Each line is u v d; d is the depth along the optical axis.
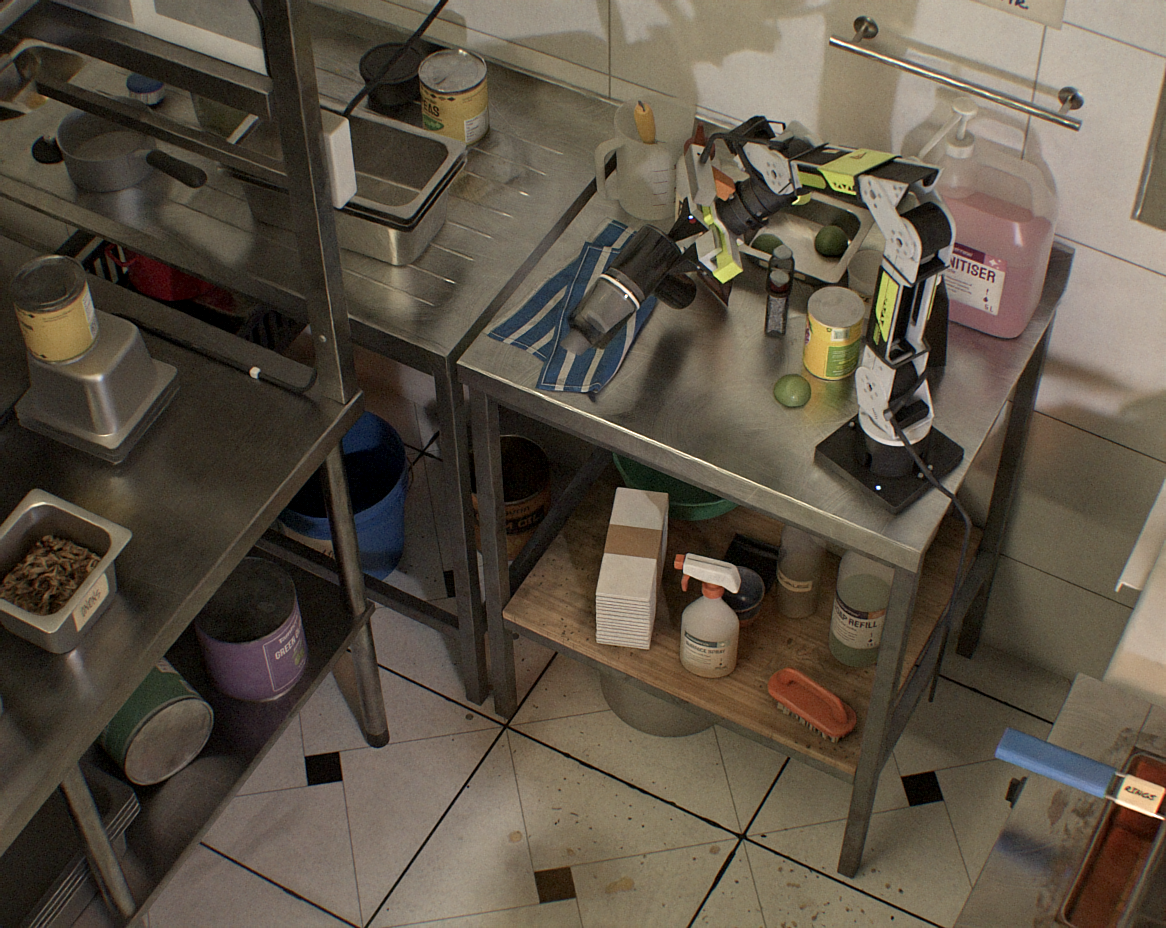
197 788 2.855
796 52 2.760
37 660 2.426
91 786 2.730
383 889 3.173
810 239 2.855
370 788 3.297
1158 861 1.541
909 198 2.823
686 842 3.220
